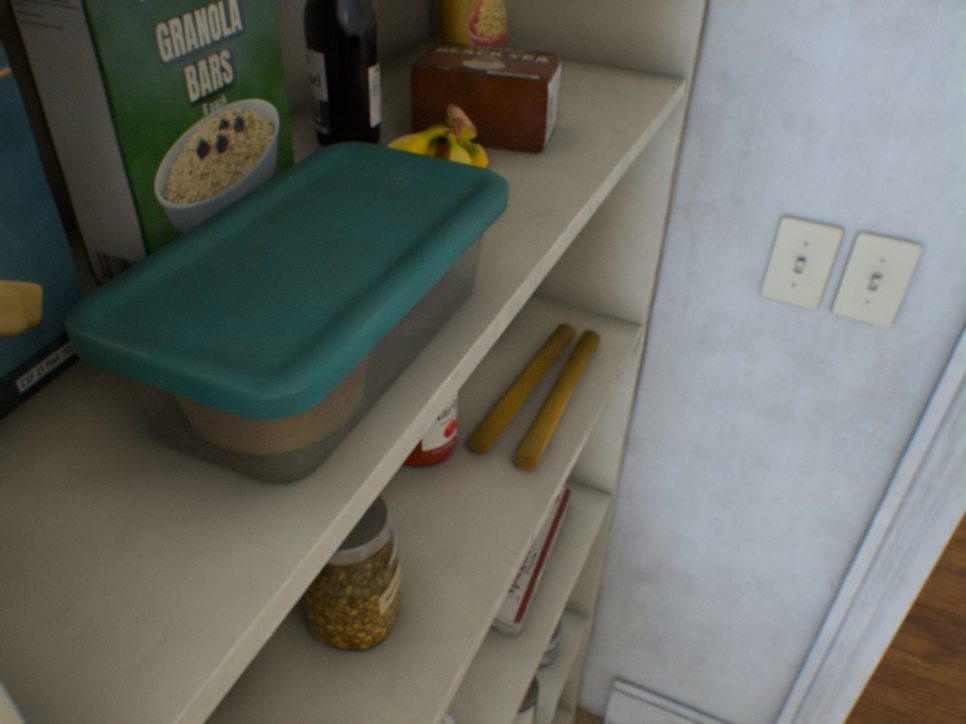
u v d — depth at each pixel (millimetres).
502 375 1001
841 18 861
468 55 719
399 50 938
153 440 413
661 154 955
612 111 807
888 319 1015
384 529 636
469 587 748
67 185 479
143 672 310
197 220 518
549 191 657
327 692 661
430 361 472
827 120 923
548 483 856
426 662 685
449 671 679
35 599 335
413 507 824
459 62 703
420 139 583
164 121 469
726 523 1325
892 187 933
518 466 872
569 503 1283
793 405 1149
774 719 1550
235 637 324
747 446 1222
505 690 1025
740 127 968
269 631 343
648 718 1692
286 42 747
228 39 504
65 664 312
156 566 350
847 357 1074
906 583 1215
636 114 802
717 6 905
